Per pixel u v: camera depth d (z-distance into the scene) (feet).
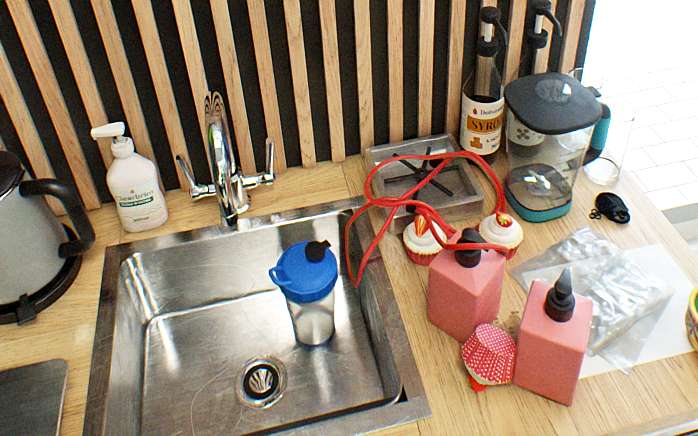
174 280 3.639
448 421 2.677
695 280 3.169
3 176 3.015
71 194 3.069
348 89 3.738
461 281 2.765
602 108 3.364
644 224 3.469
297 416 3.242
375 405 2.869
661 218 3.496
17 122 3.335
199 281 3.686
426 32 3.594
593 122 3.117
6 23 3.083
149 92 3.458
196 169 3.808
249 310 3.756
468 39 3.734
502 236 3.249
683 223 6.509
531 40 3.545
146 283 3.598
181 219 3.666
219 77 3.504
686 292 3.116
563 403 2.697
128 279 3.478
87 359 2.989
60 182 3.058
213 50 3.406
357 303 3.757
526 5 3.695
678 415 2.675
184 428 3.222
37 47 3.139
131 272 3.493
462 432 2.639
